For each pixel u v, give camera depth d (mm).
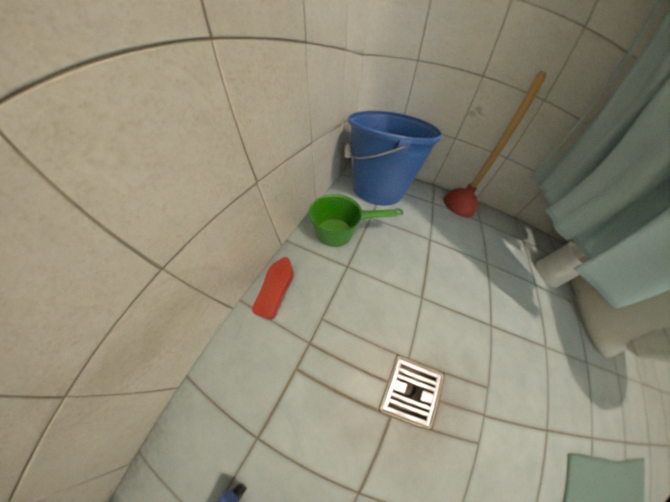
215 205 218
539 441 147
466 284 373
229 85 157
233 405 233
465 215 514
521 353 260
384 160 395
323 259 421
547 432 151
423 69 364
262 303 302
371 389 256
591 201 166
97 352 108
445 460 171
